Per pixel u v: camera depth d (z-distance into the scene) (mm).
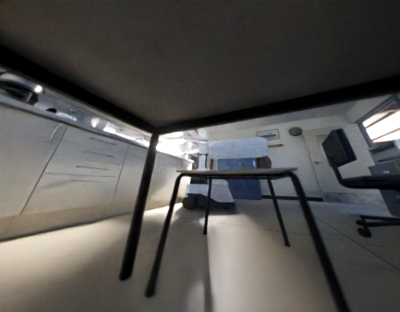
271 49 244
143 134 2097
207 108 437
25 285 356
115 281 377
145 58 266
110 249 557
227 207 1513
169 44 239
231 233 768
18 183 654
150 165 522
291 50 245
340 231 838
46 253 517
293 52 249
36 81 283
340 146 883
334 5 183
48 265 443
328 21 201
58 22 209
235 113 443
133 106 434
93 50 252
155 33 221
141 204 462
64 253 519
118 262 467
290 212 1412
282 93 359
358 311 300
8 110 657
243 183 2748
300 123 3157
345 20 199
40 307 295
